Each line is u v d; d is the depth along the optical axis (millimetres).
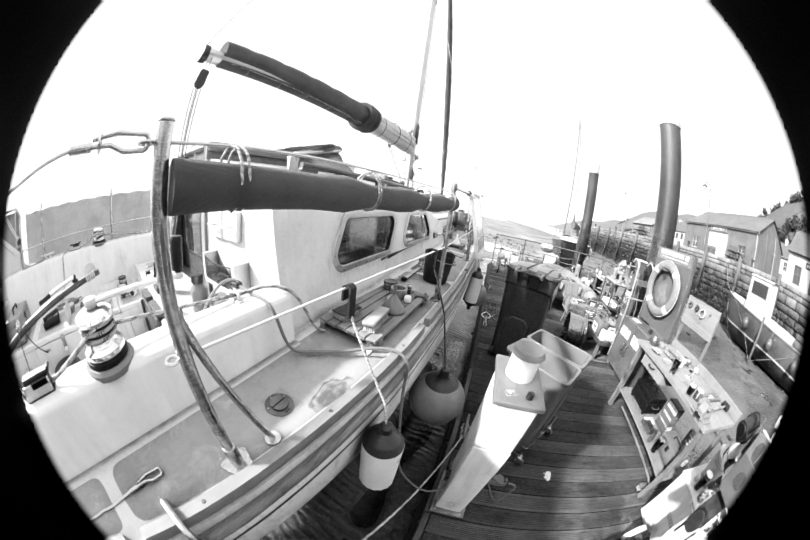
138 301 927
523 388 763
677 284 1508
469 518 939
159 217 180
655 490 616
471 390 2204
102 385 170
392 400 854
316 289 946
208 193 217
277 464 349
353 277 1201
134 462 161
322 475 515
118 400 201
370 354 821
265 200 301
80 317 153
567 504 891
